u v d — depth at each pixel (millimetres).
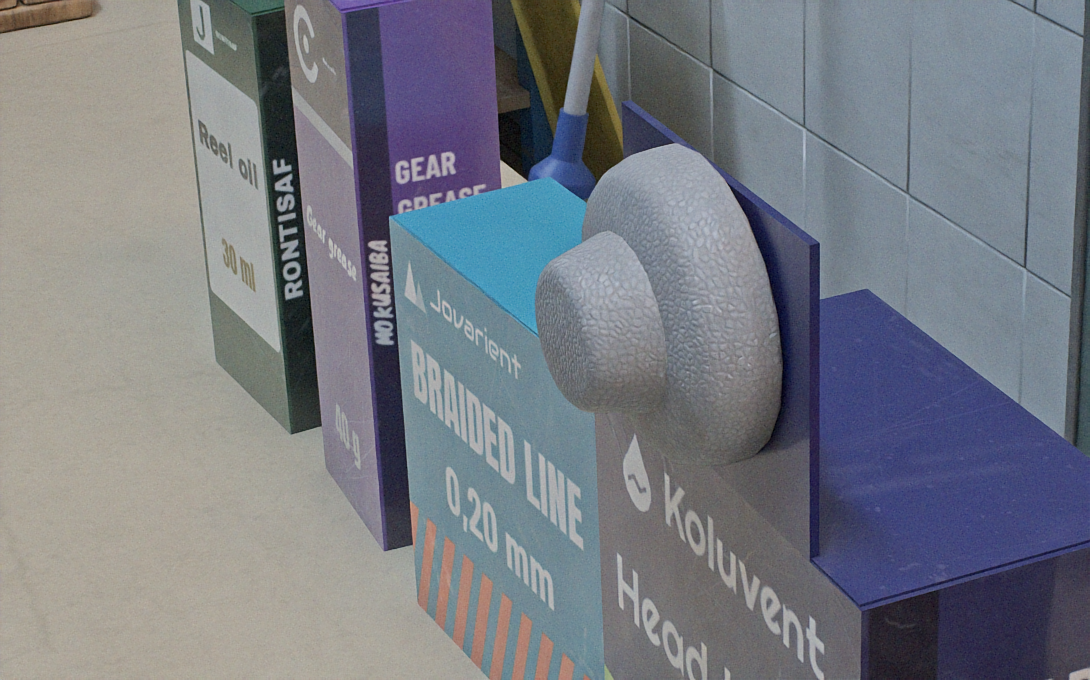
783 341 395
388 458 607
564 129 2866
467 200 560
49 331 722
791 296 389
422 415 566
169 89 872
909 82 2739
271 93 629
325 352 629
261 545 621
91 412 681
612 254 401
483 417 537
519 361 515
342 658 578
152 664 580
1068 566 403
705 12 3102
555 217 550
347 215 587
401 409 603
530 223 548
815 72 2905
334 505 635
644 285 398
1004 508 413
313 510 634
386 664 576
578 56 2843
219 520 632
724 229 392
